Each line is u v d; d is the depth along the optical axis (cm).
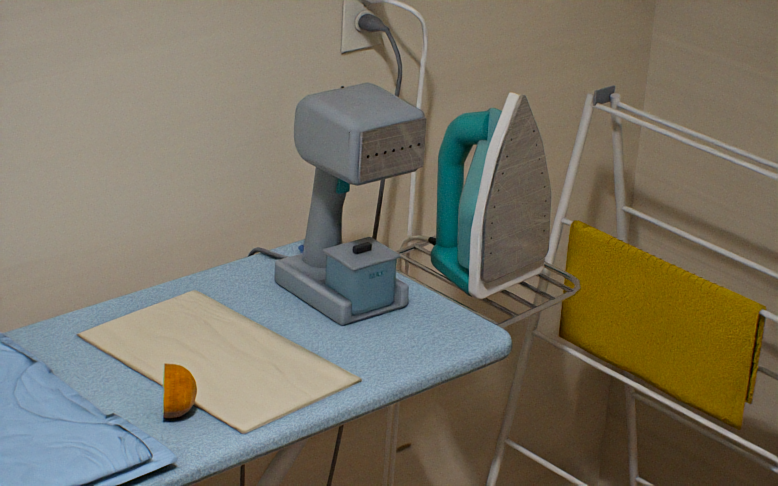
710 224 279.8
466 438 283.1
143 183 221.3
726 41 268.9
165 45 216.2
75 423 185.4
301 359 202.4
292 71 231.4
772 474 282.8
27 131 207.1
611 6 270.1
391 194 252.0
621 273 251.7
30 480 172.7
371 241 215.5
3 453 178.4
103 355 201.6
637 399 282.1
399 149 204.1
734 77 269.4
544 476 301.2
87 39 208.3
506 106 215.1
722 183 276.0
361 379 199.4
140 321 208.3
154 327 207.2
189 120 222.8
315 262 217.7
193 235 229.8
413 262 232.8
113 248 221.7
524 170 218.5
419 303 217.5
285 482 258.1
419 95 237.3
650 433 300.5
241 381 197.2
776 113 265.2
